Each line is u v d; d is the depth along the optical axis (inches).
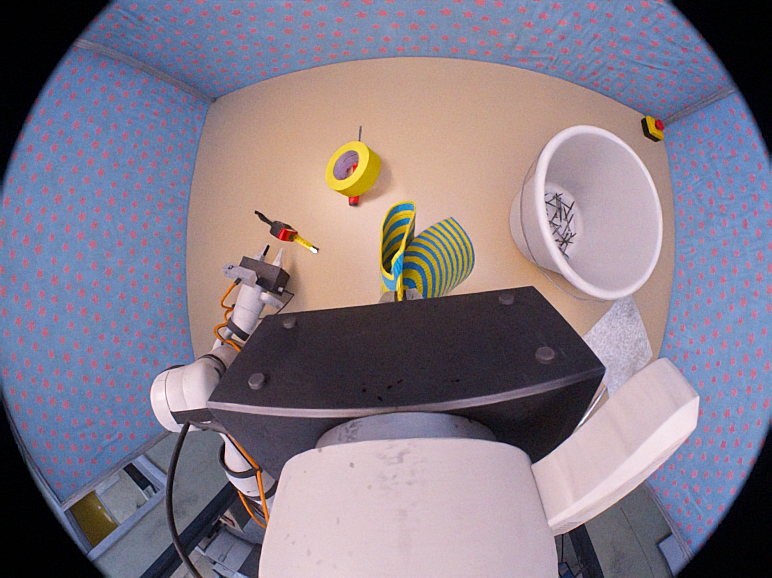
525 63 18.61
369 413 2.43
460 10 12.92
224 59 17.60
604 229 17.94
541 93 19.98
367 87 23.00
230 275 20.33
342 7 13.30
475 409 2.37
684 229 16.74
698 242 14.29
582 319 22.98
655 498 11.21
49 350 7.59
